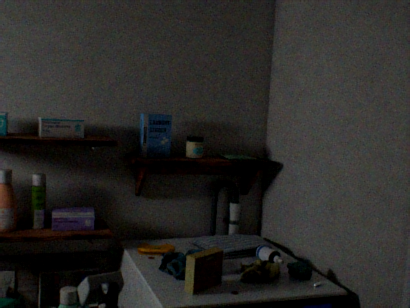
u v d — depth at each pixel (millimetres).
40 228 2064
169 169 2341
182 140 2366
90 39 2169
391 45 1679
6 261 2151
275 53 2439
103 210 2278
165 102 2316
